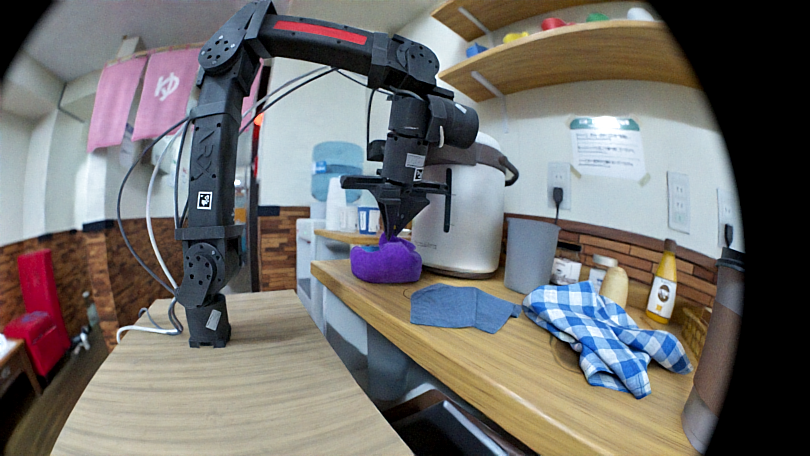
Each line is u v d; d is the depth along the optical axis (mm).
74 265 1038
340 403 195
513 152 505
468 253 383
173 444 112
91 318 1378
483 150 337
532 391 110
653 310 146
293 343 295
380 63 205
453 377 161
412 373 606
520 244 310
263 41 189
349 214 727
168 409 144
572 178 358
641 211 195
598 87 200
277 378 222
